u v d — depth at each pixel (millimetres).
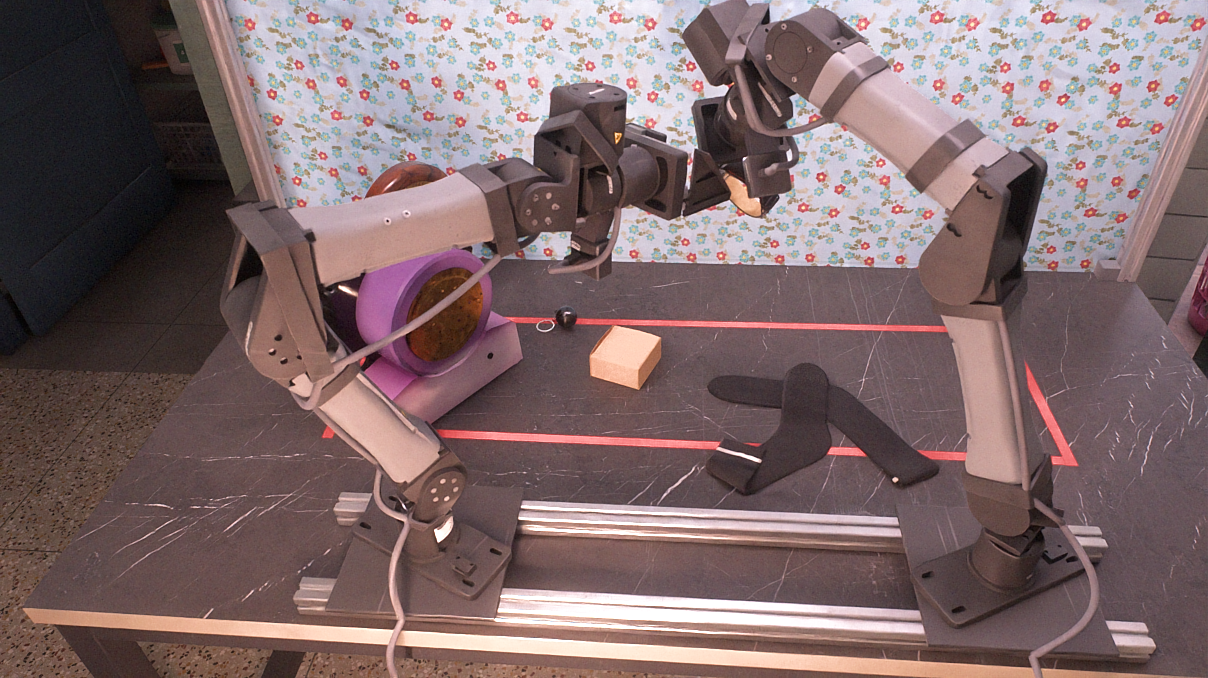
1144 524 1001
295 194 1470
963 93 1264
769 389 1207
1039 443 816
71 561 997
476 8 1245
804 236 1438
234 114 1352
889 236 1425
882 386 1212
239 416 1196
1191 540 980
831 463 1093
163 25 3126
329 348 714
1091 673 855
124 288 2912
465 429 1162
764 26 817
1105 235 1390
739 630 887
